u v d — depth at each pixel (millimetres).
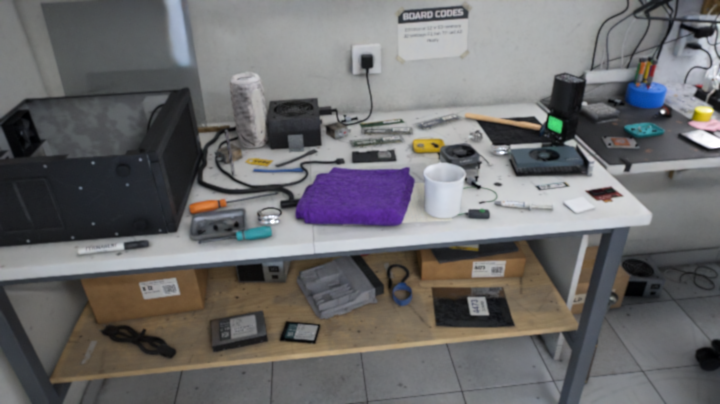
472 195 1225
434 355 1787
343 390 1674
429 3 1518
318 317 1528
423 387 1677
